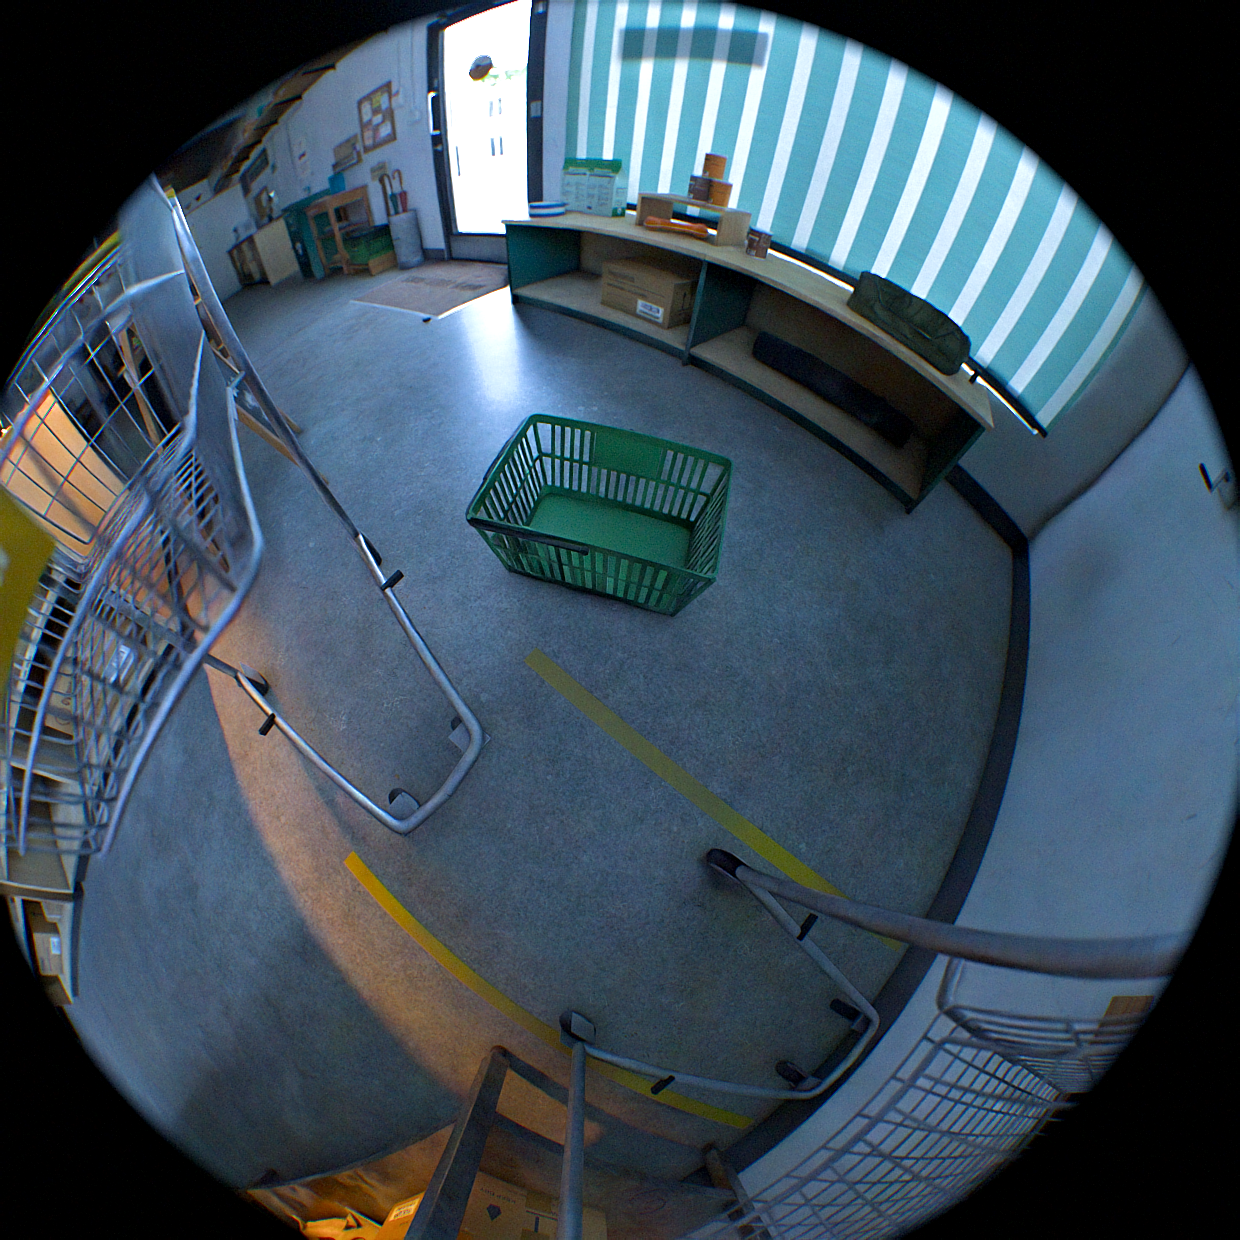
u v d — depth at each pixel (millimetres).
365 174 1062
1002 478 908
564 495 918
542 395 1074
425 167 1001
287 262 2086
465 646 780
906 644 841
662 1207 184
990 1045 63
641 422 1043
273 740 678
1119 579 400
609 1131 416
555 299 1240
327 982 503
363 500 906
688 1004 553
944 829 677
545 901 622
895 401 1058
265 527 873
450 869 629
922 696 794
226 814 601
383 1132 337
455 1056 478
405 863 625
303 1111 301
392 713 723
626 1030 530
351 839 628
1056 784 449
